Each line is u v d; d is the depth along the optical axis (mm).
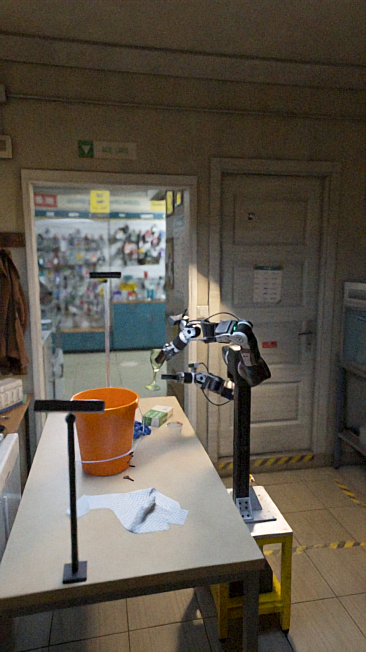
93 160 2698
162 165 2783
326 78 2888
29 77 2563
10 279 2598
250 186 2972
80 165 2687
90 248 7307
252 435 3266
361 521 2689
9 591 1073
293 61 2755
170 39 2485
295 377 3262
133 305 7237
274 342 3187
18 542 1249
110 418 1546
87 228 7249
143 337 7355
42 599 1075
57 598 1083
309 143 2952
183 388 3362
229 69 2753
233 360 1830
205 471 1643
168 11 2211
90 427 1554
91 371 6121
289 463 3291
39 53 2537
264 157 2906
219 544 1234
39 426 2874
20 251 2695
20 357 2625
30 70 2558
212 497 1469
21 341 2631
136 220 7405
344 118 2958
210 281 2947
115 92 2664
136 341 7341
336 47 2600
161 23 2321
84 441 1585
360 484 3115
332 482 3137
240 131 2848
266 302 3131
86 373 6018
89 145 2677
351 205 3081
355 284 2996
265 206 3017
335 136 2980
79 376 5867
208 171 2847
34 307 2756
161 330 7398
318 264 3159
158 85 2707
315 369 3272
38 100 2589
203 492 1499
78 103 2633
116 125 2693
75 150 2669
